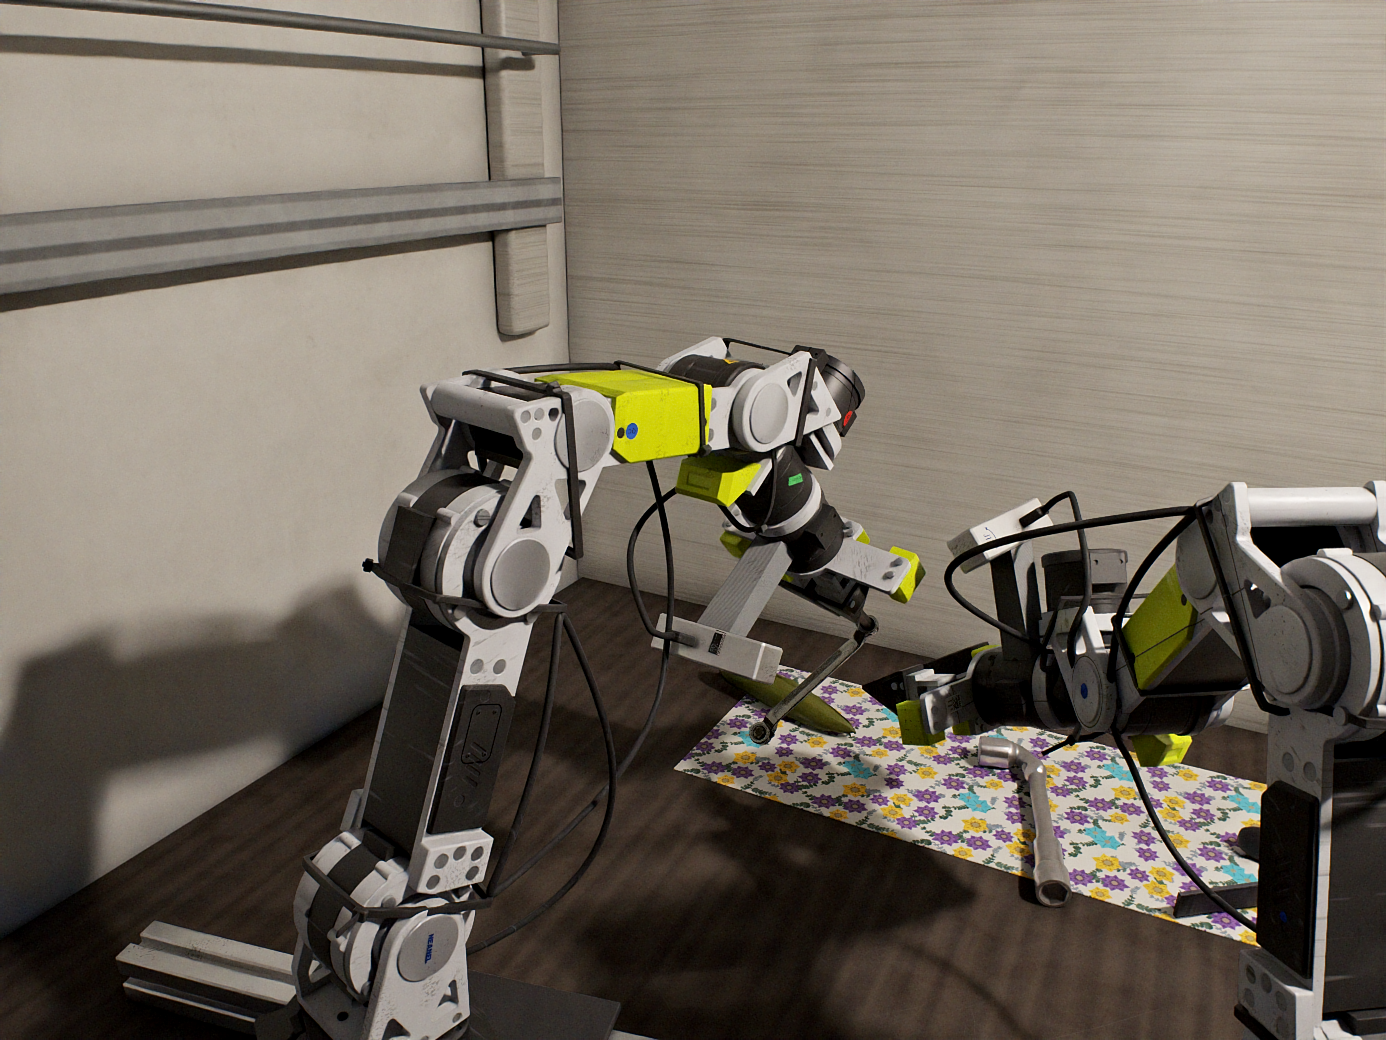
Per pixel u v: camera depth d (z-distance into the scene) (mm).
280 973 678
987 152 989
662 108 1136
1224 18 861
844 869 840
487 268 1135
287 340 912
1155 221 937
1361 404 901
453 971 536
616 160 1183
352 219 900
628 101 1153
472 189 1030
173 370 816
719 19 1074
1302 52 841
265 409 904
